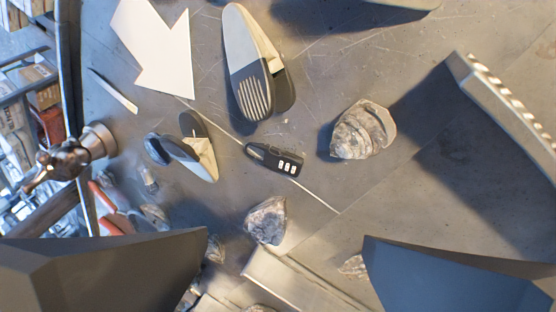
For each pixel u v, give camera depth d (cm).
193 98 28.4
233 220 38.8
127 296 6.0
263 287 35.7
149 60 28.0
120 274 5.7
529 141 12.1
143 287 6.6
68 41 32.0
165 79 28.6
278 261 39.2
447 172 22.6
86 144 37.9
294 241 35.5
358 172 25.1
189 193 39.8
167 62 27.1
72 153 34.6
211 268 52.8
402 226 28.3
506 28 13.5
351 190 26.6
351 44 18.9
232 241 42.5
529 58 14.7
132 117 35.5
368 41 18.3
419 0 14.1
